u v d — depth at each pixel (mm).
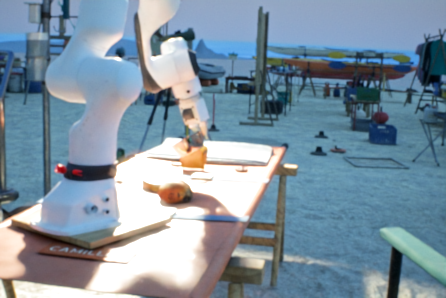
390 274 1052
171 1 1542
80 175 1309
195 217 1505
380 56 15228
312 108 11931
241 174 2101
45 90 3121
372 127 6926
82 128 1311
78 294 2269
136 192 1773
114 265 1149
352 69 15725
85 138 1315
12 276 1063
